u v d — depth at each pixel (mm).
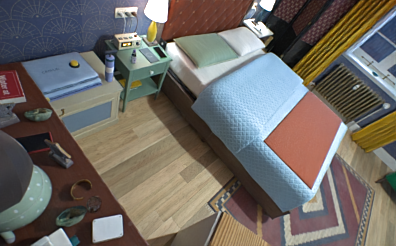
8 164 195
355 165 3254
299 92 2530
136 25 1840
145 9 1641
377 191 3112
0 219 457
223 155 2102
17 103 772
